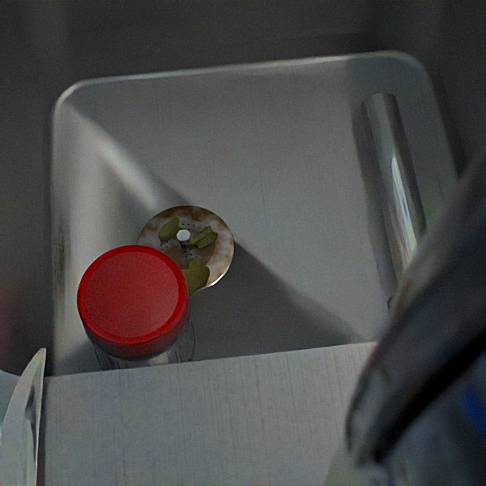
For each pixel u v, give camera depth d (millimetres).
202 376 488
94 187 842
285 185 839
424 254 159
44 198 805
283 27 866
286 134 867
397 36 892
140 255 675
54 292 786
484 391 128
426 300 137
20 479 453
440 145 857
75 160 857
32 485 451
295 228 816
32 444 462
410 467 158
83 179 846
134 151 861
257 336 765
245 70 907
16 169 691
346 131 867
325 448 467
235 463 465
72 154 861
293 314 774
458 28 786
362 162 849
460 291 125
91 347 763
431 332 134
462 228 140
